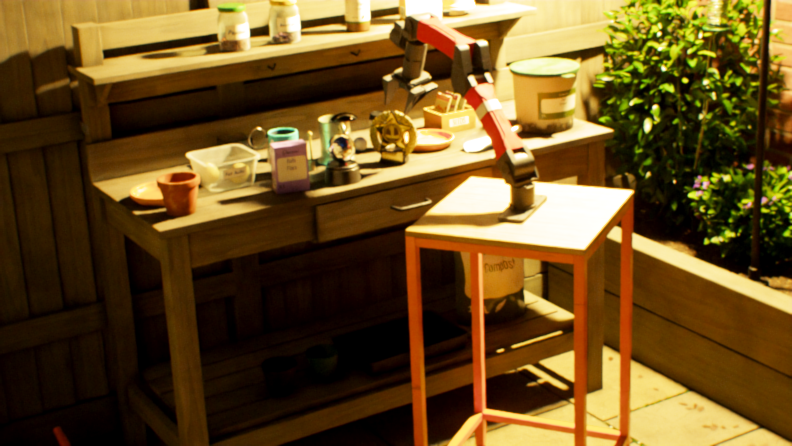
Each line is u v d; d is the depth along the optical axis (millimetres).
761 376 3930
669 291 4213
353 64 4152
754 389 3968
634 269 4341
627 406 3650
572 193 3471
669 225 4559
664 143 4371
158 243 3361
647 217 4748
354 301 4402
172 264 3333
